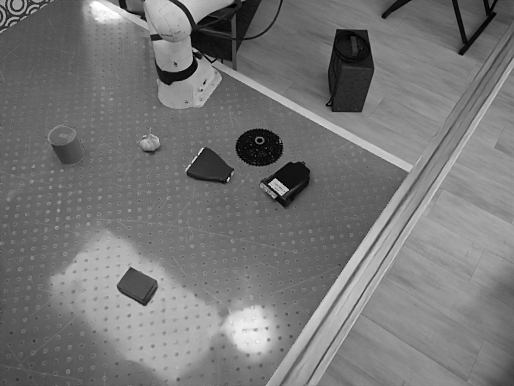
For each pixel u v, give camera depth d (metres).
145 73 1.592
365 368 1.789
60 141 1.309
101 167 1.373
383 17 2.941
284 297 1.167
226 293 1.169
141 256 1.220
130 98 1.527
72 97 1.523
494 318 1.909
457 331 1.876
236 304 1.154
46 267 1.198
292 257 1.227
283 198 1.289
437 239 2.102
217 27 2.623
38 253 1.218
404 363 1.803
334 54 2.480
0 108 1.489
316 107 2.530
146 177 1.357
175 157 1.400
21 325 1.116
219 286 1.179
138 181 1.349
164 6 1.182
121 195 1.321
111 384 1.048
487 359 1.819
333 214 1.303
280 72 2.672
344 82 2.333
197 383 1.053
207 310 1.144
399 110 2.529
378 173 1.385
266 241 1.251
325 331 0.467
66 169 1.366
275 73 2.667
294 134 1.461
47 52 1.636
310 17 2.949
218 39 2.569
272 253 1.232
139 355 1.084
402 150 2.378
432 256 2.055
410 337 1.858
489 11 2.919
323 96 2.576
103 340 1.101
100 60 1.621
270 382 0.438
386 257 0.512
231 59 2.484
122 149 1.411
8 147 1.405
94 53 1.639
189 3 1.205
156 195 1.324
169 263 1.210
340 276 0.498
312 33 2.865
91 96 1.527
